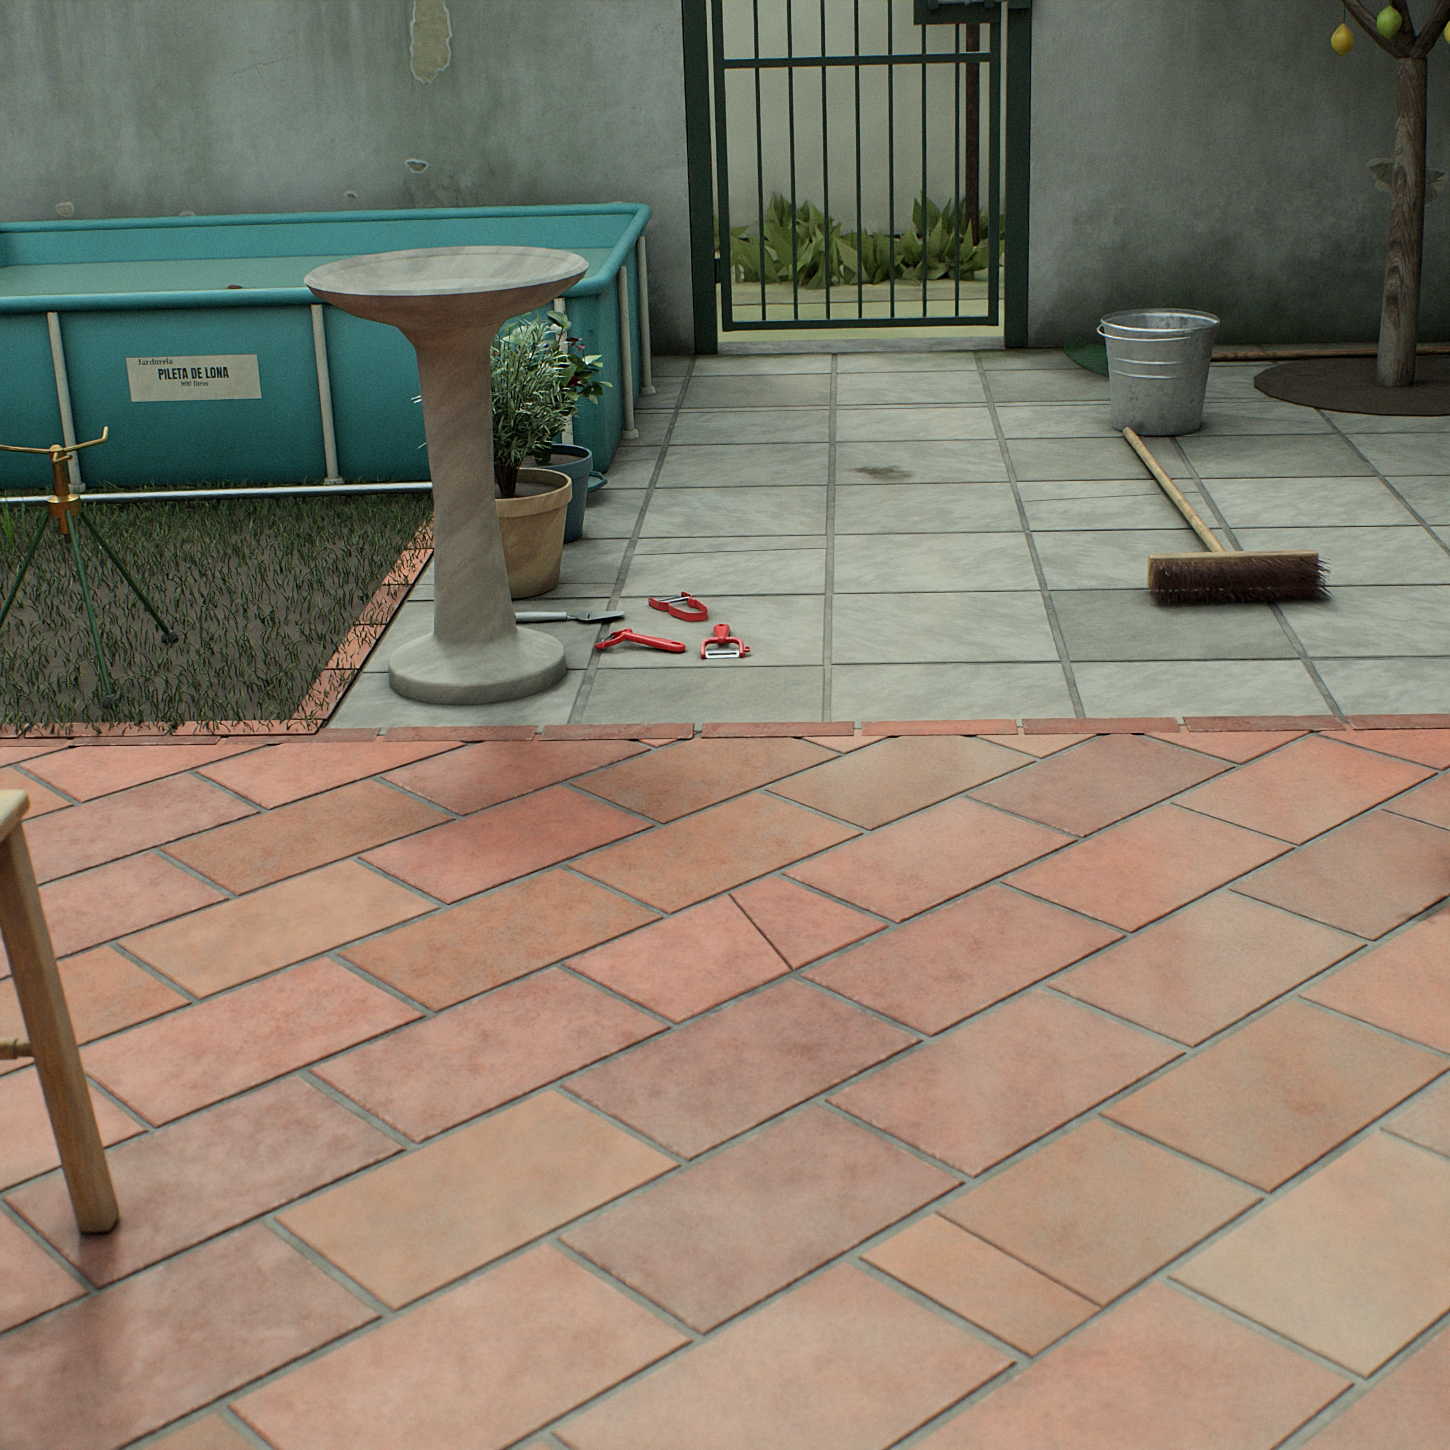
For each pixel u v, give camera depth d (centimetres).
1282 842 291.2
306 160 602.3
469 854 295.1
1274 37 579.1
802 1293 199.6
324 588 410.5
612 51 588.2
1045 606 390.7
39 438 489.8
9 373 484.6
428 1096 235.1
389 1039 247.3
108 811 313.2
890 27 585.1
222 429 487.2
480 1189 217.6
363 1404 186.3
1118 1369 187.7
